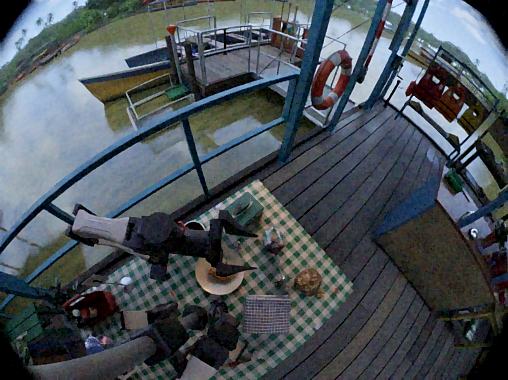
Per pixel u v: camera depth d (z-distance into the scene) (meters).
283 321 0.556
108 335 0.492
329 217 1.643
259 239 0.775
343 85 1.473
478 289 0.572
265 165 1.894
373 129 2.410
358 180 1.882
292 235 0.789
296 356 1.026
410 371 0.789
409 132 2.530
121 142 0.728
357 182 1.867
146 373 0.436
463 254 0.700
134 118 2.922
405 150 2.247
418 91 2.105
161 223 0.284
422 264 1.071
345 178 1.884
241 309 0.623
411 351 0.913
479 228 0.703
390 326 1.093
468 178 1.806
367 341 1.047
